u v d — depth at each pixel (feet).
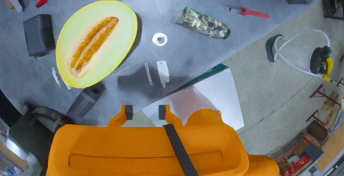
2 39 0.712
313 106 6.799
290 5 0.992
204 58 1.179
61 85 1.081
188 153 0.374
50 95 1.122
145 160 0.350
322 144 6.495
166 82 1.214
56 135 0.354
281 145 8.257
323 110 7.413
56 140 0.337
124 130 0.424
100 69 0.867
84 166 0.298
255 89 4.962
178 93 1.668
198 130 0.453
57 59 0.778
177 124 0.501
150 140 0.403
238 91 4.867
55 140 0.336
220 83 1.686
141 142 0.393
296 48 3.041
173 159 0.361
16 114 0.837
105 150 0.350
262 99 5.295
